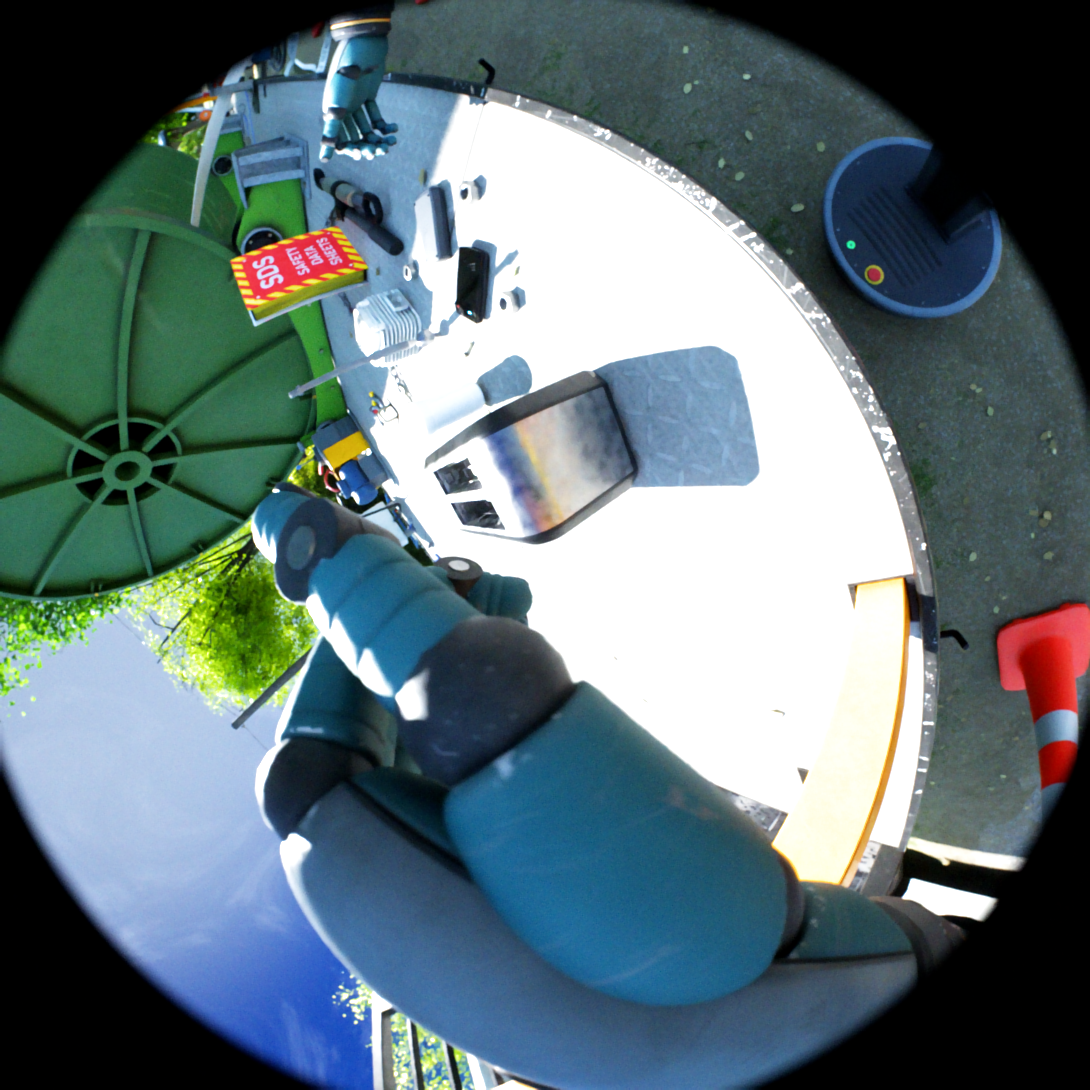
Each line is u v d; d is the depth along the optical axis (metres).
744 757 0.525
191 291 0.427
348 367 0.392
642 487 0.365
